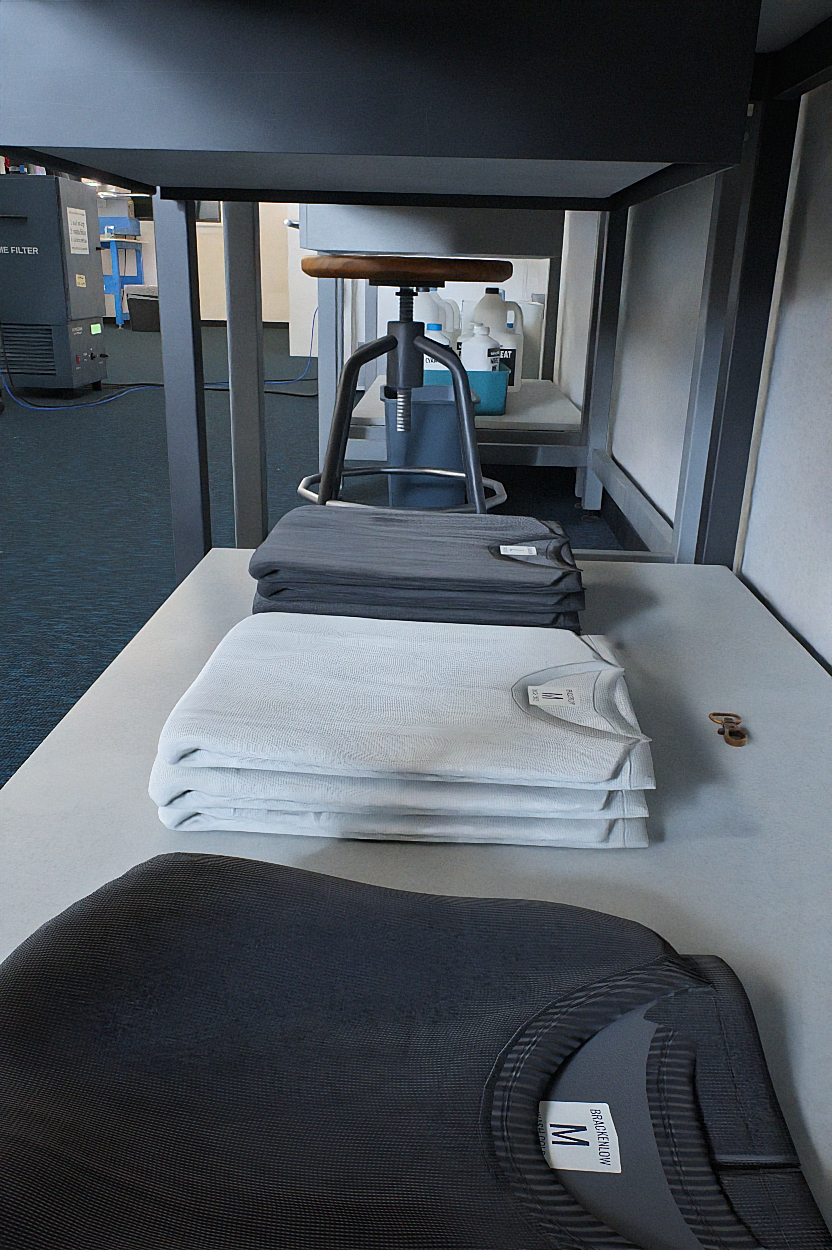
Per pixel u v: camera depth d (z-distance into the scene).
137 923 0.423
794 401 1.063
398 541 0.990
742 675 0.859
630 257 2.071
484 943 0.450
